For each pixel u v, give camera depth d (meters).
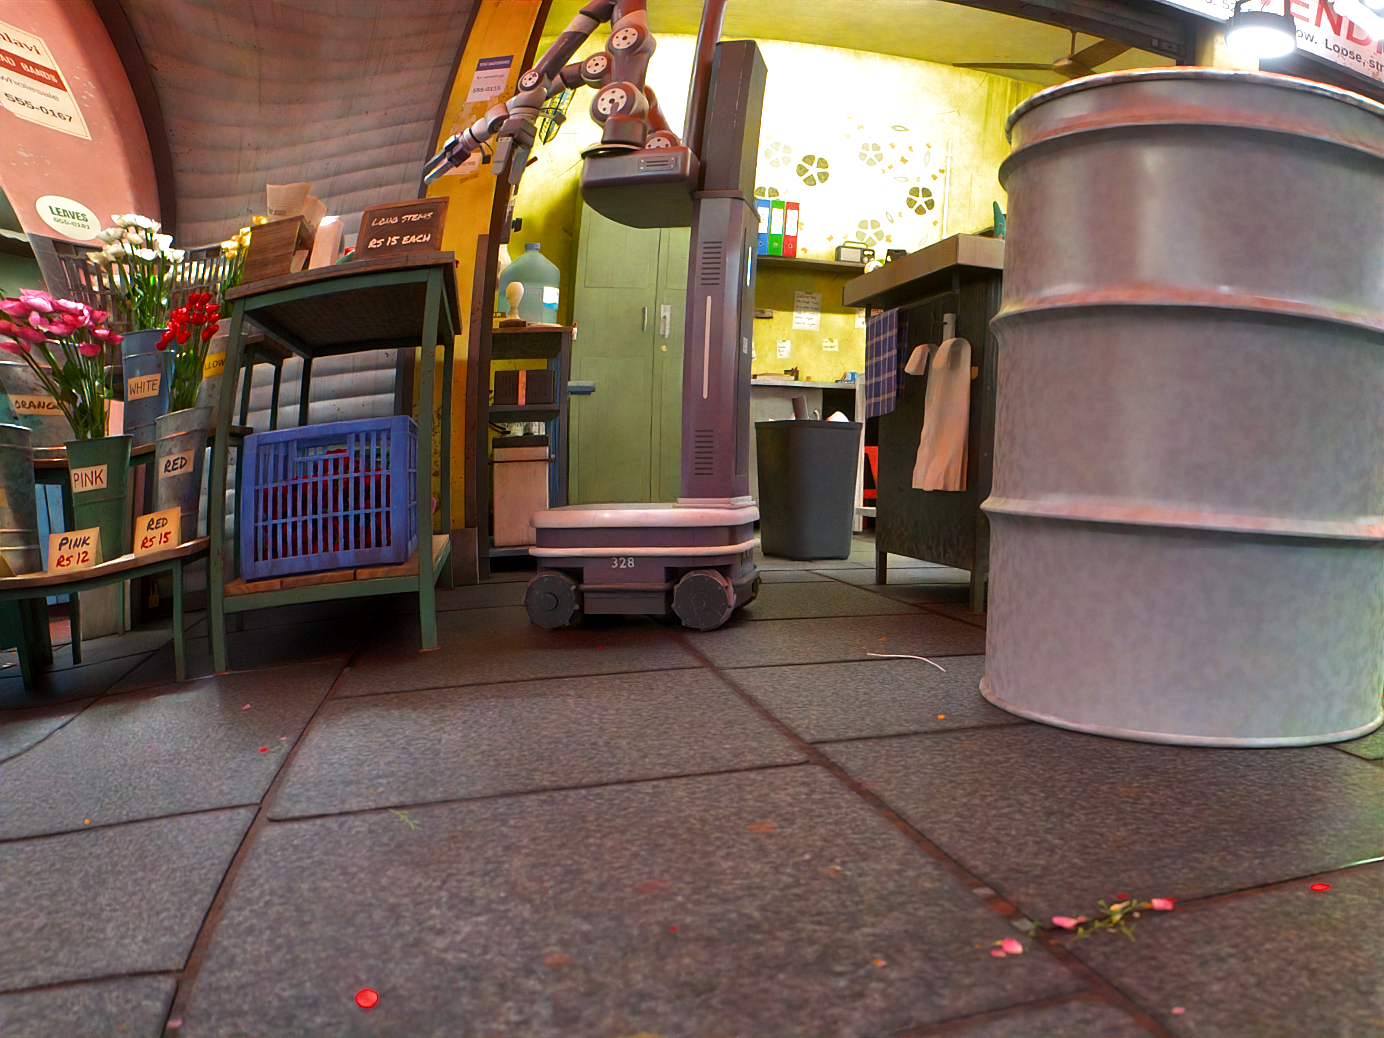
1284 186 1.133
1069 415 1.274
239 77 1.848
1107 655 1.321
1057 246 1.236
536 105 1.616
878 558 2.886
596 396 4.359
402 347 2.329
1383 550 1.361
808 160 4.930
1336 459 1.259
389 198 2.306
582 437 4.381
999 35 4.680
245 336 1.638
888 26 4.518
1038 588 1.363
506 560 3.440
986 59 5.043
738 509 2.033
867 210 5.188
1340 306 1.197
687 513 1.922
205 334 1.297
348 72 2.004
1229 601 1.274
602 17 1.568
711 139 1.784
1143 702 1.320
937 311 2.414
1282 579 1.278
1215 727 1.320
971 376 2.285
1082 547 1.303
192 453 1.423
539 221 4.317
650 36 1.605
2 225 2.340
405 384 2.426
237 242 1.461
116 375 1.520
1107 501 1.270
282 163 2.006
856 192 5.124
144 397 1.473
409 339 2.329
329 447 2.475
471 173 2.316
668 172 1.700
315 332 1.936
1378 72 3.793
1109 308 1.197
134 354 1.420
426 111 2.248
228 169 1.909
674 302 4.417
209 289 1.641
